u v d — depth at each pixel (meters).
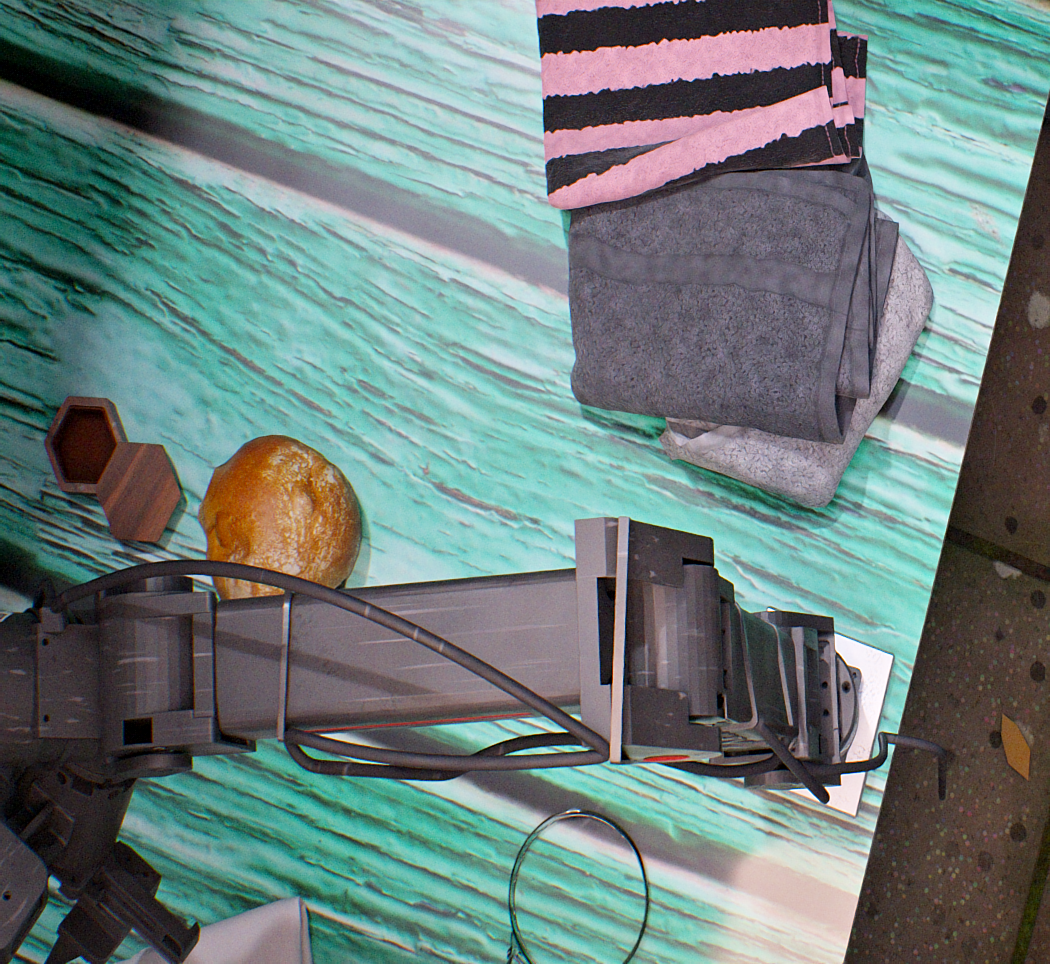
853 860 1.726
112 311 1.778
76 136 1.795
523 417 1.767
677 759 1.370
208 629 1.306
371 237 1.785
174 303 1.779
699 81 1.782
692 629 1.345
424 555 1.754
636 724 1.286
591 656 1.281
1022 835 2.434
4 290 1.781
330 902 1.722
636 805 1.731
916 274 1.755
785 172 1.742
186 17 1.807
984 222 1.785
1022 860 2.431
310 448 1.730
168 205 1.788
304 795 1.732
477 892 1.723
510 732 1.738
